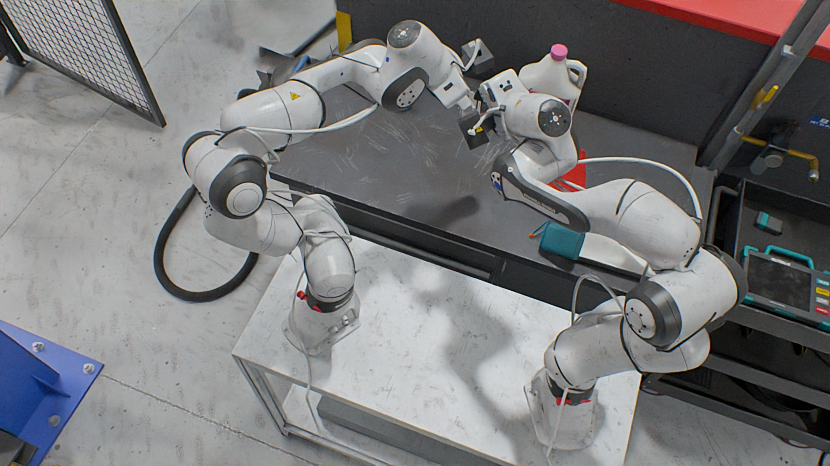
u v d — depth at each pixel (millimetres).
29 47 3259
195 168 1162
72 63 3080
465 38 2015
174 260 2736
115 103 3186
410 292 1769
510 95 1294
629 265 1758
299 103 1171
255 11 3027
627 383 1653
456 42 2042
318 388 1620
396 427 2152
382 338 1696
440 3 1939
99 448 2321
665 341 1011
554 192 1161
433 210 1835
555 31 1870
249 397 2440
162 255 2715
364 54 1320
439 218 1822
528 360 1677
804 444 2262
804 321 1795
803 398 2005
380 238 2019
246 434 2367
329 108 2024
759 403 2334
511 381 1646
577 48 1891
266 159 3034
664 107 1950
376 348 1680
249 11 3049
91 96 3205
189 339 2553
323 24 2866
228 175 1112
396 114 2020
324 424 2248
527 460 1544
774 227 1942
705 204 1929
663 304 986
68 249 2746
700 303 999
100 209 2857
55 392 2405
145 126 3115
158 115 2976
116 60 3341
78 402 2391
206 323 2591
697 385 2358
